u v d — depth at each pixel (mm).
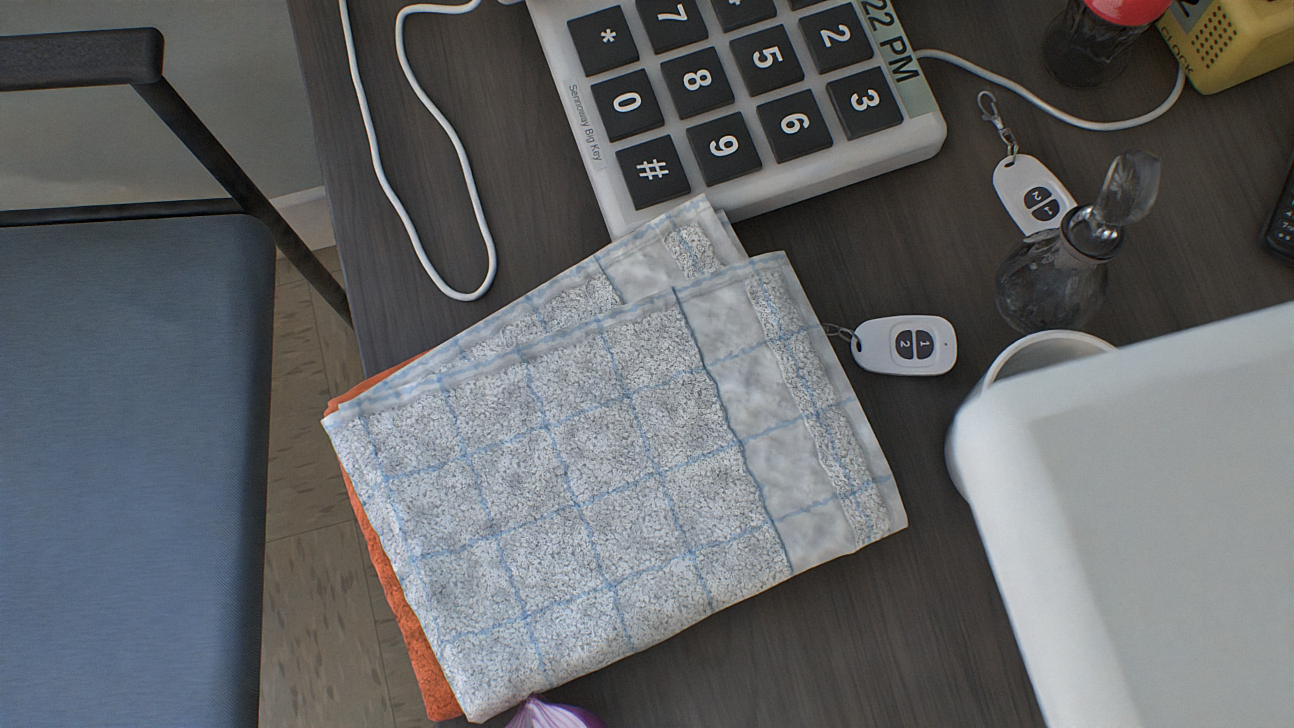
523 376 676
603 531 650
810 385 670
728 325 680
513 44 772
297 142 1315
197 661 945
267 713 1378
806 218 731
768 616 665
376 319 722
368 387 698
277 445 1467
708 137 698
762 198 700
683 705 653
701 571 640
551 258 729
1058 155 737
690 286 687
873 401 697
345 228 740
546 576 644
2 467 995
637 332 681
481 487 659
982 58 757
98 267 1042
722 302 684
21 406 1009
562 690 658
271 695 1383
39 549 974
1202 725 243
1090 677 249
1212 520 255
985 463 267
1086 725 248
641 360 676
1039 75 753
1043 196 719
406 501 654
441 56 771
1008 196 720
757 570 641
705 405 668
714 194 694
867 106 700
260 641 983
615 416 668
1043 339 606
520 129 755
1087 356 619
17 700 941
